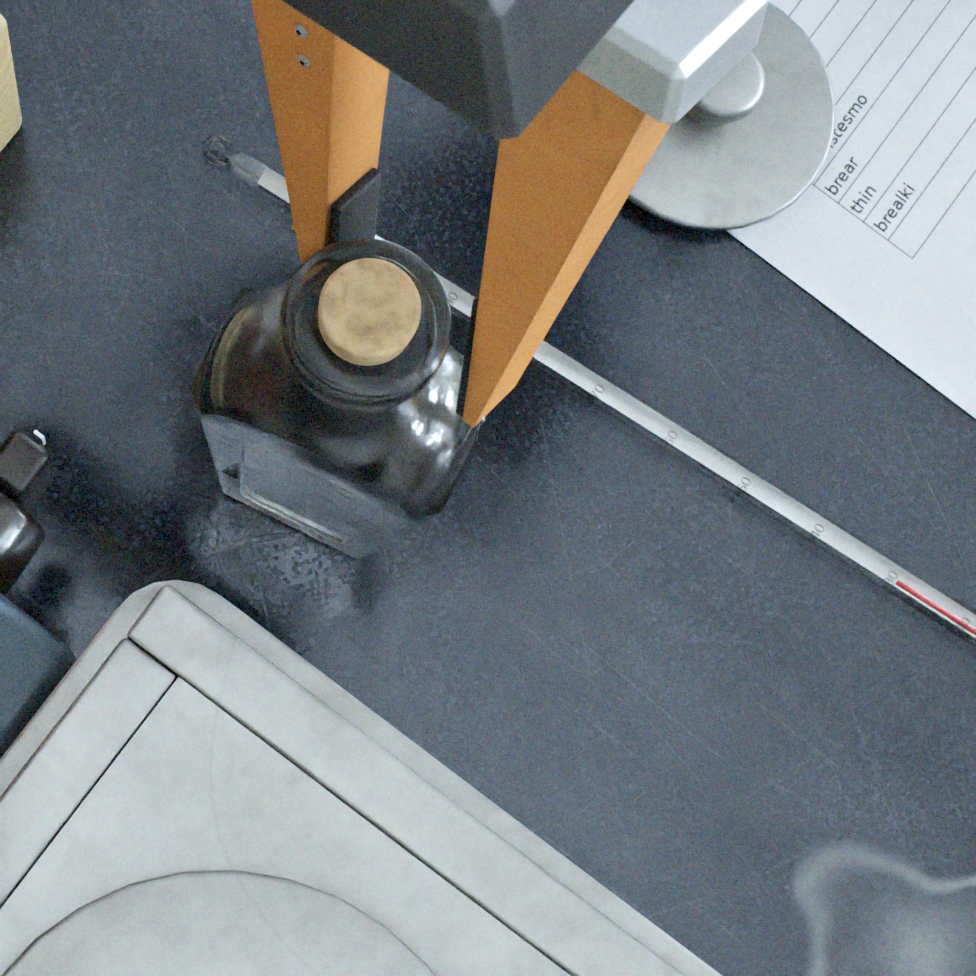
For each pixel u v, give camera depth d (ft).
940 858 1.787
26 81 1.902
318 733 1.351
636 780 1.797
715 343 1.865
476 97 0.817
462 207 1.885
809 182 1.868
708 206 1.862
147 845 1.338
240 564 1.827
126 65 1.906
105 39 1.910
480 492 1.840
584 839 1.788
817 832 1.790
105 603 1.820
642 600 1.824
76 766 1.346
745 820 1.792
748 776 1.798
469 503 1.838
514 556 1.830
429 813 1.343
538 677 1.812
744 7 1.141
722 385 1.858
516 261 1.317
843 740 1.804
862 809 1.794
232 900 1.322
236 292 1.869
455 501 1.838
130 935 1.318
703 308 1.871
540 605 1.823
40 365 1.856
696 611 1.823
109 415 1.849
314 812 1.342
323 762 1.348
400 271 1.371
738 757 1.801
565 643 1.817
